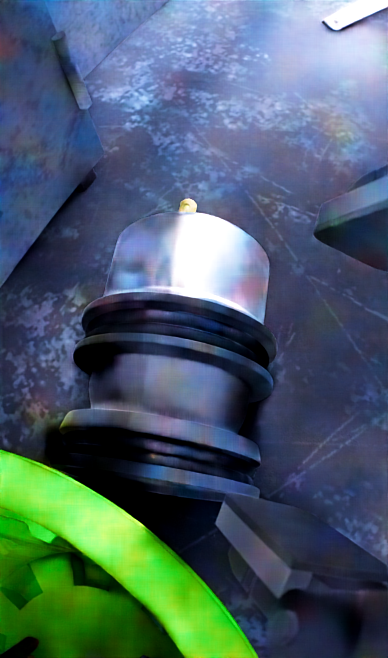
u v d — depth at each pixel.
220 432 0.193
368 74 0.354
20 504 0.116
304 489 0.254
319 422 0.266
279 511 0.102
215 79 0.367
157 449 0.184
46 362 0.297
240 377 0.214
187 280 0.212
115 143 0.353
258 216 0.315
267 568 0.076
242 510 0.093
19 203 0.257
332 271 0.296
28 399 0.290
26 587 0.248
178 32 0.397
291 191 0.319
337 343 0.280
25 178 0.251
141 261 0.220
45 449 0.278
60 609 0.229
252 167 0.330
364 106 0.341
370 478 0.251
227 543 0.249
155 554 0.110
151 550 0.111
